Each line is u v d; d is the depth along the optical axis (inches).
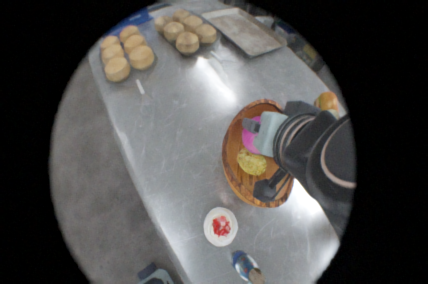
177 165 12.80
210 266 10.43
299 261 10.63
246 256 9.12
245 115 11.32
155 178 12.36
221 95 15.47
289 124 5.50
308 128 4.21
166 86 15.59
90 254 39.13
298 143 4.23
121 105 14.62
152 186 12.13
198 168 12.79
